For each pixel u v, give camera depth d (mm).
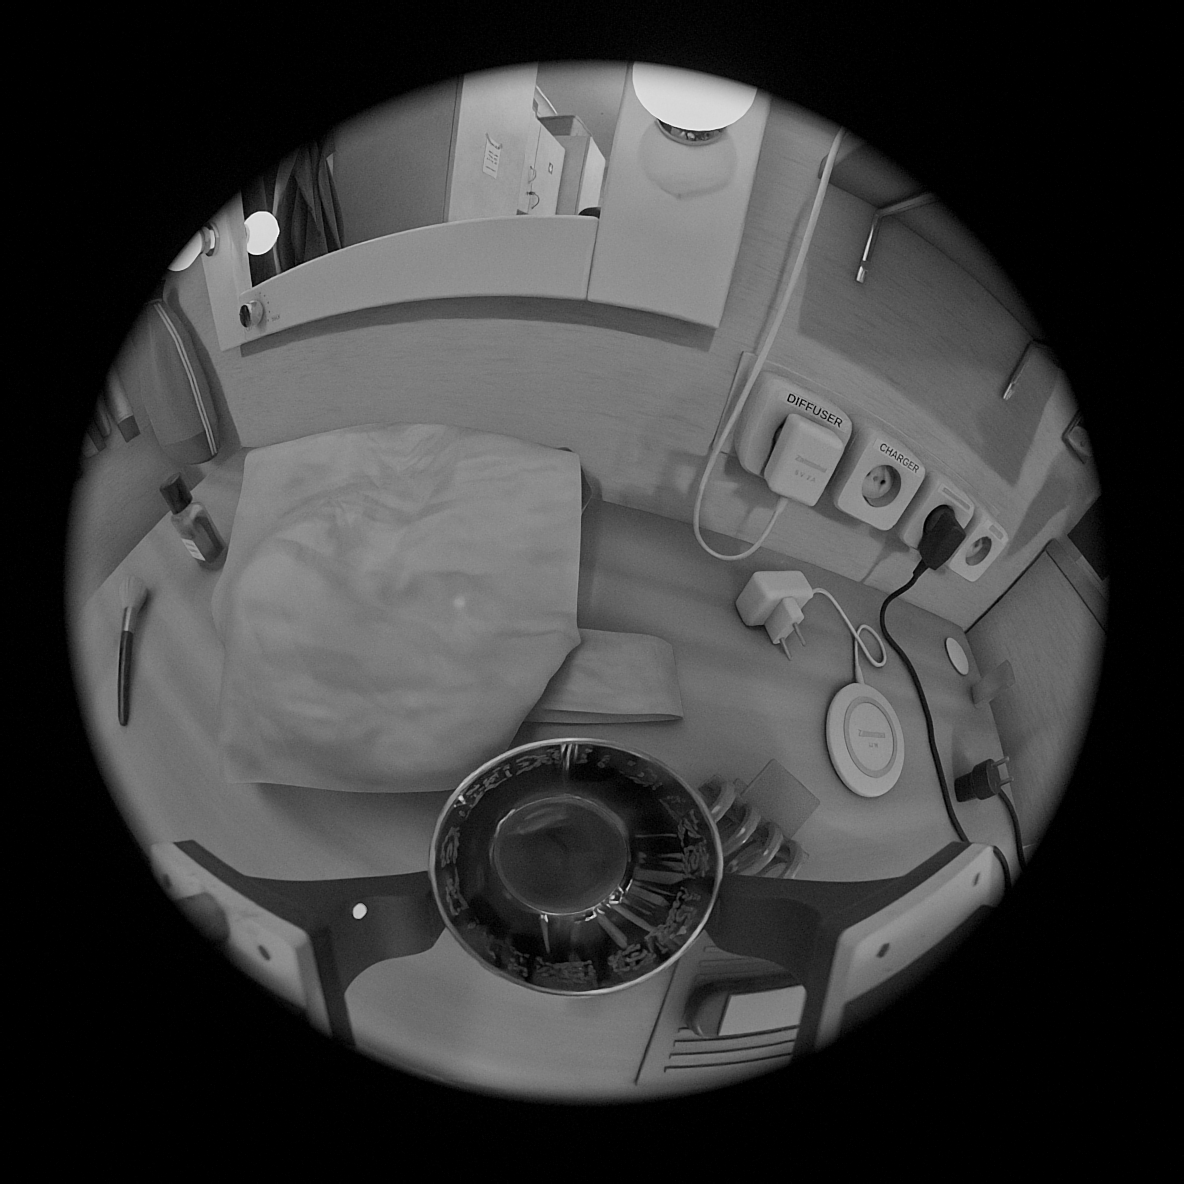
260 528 168
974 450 167
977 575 205
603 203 124
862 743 182
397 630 154
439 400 291
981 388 128
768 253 142
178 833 70
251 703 92
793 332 181
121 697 91
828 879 125
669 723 198
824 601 287
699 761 183
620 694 196
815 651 246
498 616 187
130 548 341
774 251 139
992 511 188
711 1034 56
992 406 131
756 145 68
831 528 292
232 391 292
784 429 187
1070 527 132
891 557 287
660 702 194
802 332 178
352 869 109
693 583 277
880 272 115
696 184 101
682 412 258
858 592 306
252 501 169
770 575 237
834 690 222
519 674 163
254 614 106
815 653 245
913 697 221
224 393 294
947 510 180
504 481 185
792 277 118
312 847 109
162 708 114
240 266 134
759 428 204
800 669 233
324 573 141
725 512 317
